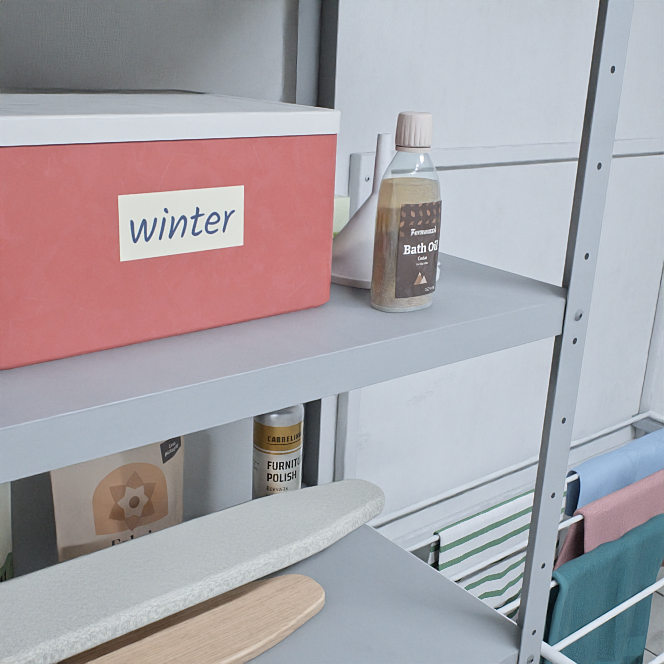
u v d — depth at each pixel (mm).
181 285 585
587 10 1291
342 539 1025
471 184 1235
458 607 910
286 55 982
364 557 991
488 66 1192
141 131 533
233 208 596
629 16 680
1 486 788
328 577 950
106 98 662
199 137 561
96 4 832
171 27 886
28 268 511
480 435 1413
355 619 883
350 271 743
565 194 1380
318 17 971
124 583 744
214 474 1082
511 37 1205
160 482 874
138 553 788
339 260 753
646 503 1394
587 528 1290
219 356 564
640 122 1457
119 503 845
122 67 865
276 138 604
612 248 1507
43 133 494
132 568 765
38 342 528
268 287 635
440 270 811
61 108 557
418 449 1322
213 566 774
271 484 974
